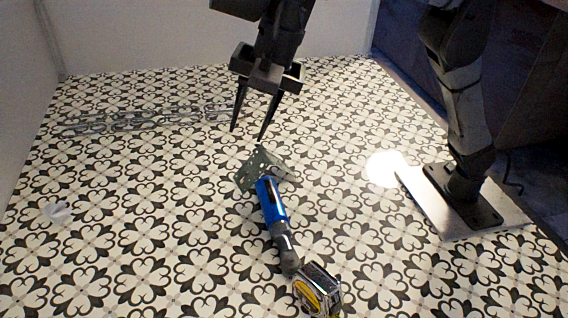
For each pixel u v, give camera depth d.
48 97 0.988
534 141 2.130
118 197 0.738
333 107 1.034
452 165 0.828
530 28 1.722
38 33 0.967
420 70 2.608
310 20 1.197
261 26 0.468
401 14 2.736
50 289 0.578
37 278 0.591
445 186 0.765
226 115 0.981
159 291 0.585
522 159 2.052
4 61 0.764
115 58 1.120
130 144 0.870
